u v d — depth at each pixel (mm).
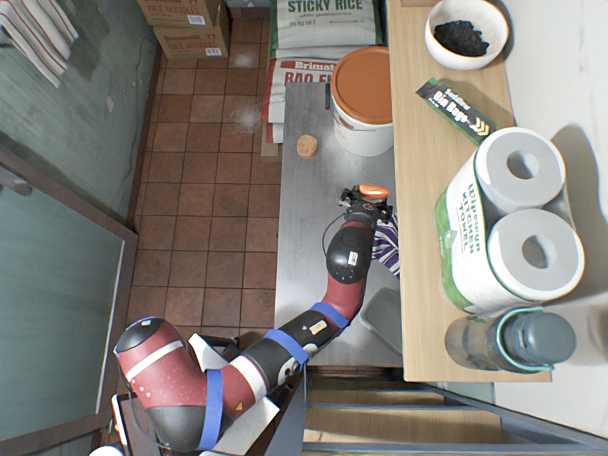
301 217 1332
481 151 507
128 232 2105
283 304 1247
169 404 623
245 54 2604
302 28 2178
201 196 2307
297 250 1298
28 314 1379
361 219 864
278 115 2060
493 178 494
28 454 1417
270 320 2094
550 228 474
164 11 2236
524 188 490
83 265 1714
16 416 1319
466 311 631
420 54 823
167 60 2602
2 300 1259
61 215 1558
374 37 2217
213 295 2136
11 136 1325
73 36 1515
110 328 1932
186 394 635
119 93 2058
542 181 492
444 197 636
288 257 1291
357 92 1178
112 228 1937
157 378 633
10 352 1294
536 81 696
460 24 820
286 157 1399
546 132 664
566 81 608
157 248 2218
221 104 2492
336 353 1201
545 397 650
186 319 2099
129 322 2098
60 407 1558
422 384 1327
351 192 1032
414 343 652
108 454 728
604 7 522
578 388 567
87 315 1748
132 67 2193
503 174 495
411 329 658
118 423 791
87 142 1780
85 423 1714
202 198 2303
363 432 757
